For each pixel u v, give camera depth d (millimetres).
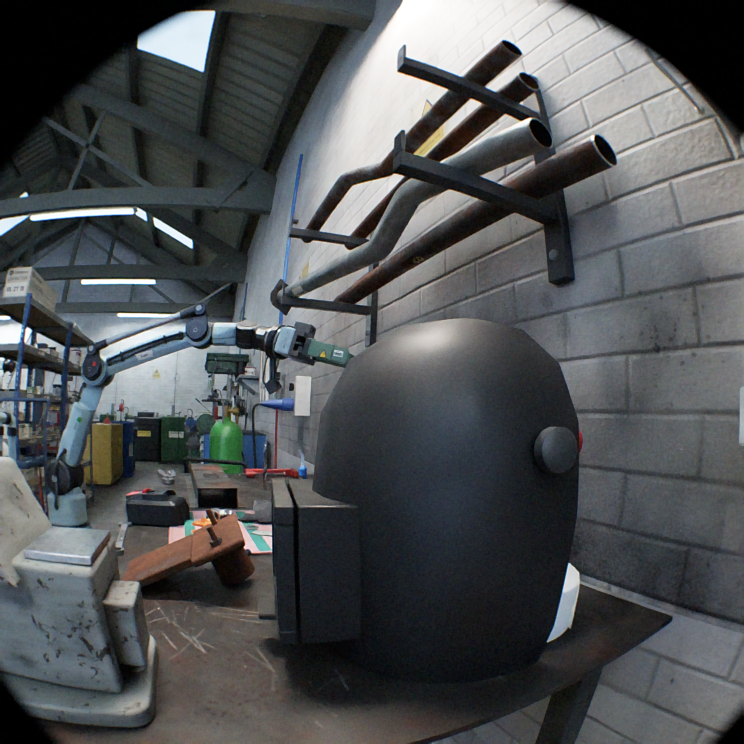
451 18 771
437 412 274
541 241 600
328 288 1717
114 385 8543
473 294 780
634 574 432
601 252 490
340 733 215
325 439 325
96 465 4920
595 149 380
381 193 1223
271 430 2925
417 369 288
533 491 274
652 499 422
